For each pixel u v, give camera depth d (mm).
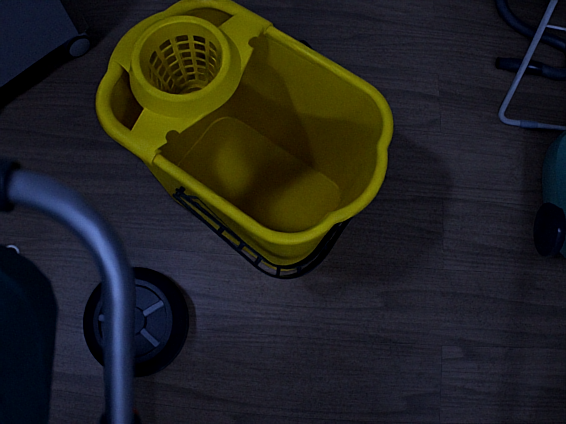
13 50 1168
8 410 284
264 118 1191
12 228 1221
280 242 783
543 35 1363
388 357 1145
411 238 1224
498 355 1146
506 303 1181
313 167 1250
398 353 1148
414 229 1230
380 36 1384
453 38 1387
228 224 989
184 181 807
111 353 344
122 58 862
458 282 1195
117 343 342
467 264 1207
